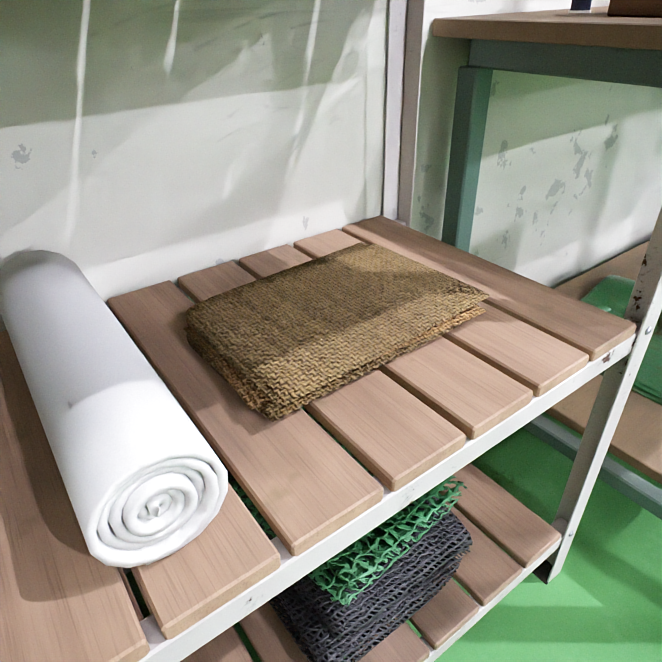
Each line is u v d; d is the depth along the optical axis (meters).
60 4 0.502
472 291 0.572
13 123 0.521
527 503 0.998
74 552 0.354
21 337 0.437
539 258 1.265
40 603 0.325
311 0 0.647
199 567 0.343
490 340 0.554
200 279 0.689
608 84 1.113
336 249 0.758
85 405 0.342
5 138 0.523
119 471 0.293
